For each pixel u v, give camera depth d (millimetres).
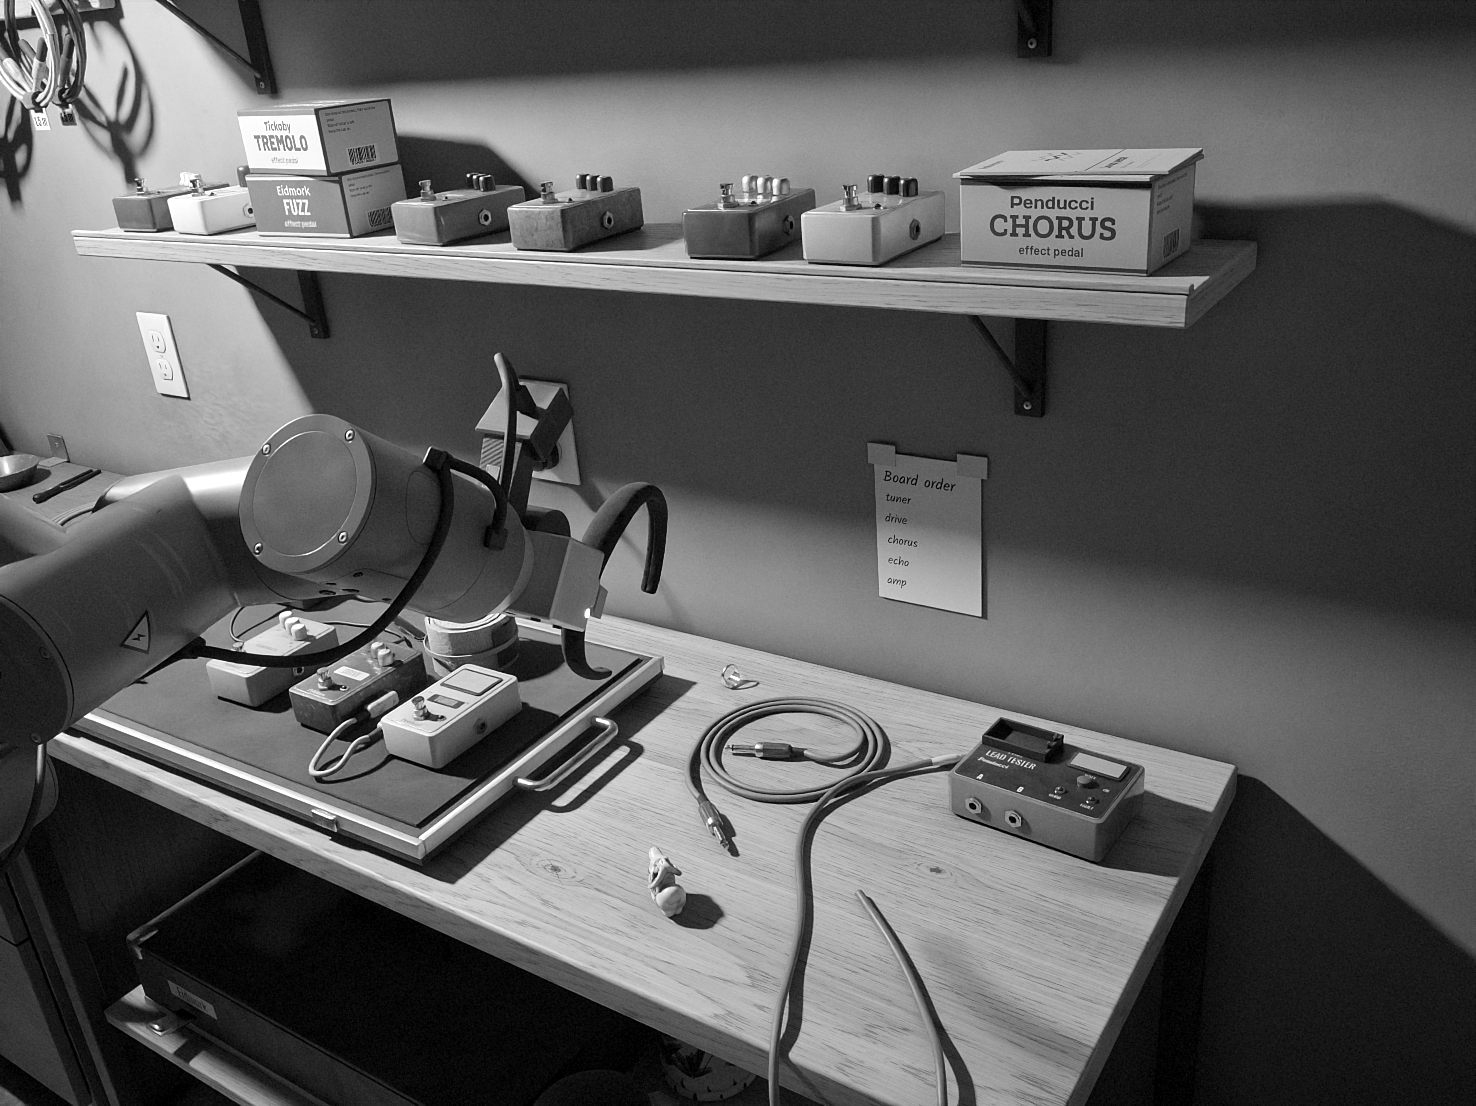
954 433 1110
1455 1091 1084
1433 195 842
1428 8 805
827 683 1254
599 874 1007
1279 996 1145
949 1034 826
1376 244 872
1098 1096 1312
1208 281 810
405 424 1517
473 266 1104
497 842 1057
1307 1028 1141
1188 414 989
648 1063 1450
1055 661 1141
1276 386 944
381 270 1171
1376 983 1086
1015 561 1125
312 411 1608
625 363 1289
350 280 1473
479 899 991
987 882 961
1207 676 1064
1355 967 1091
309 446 613
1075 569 1095
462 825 1053
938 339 1084
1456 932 1029
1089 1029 821
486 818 1090
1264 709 1047
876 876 978
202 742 1179
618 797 1103
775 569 1283
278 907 1596
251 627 1400
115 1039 1625
